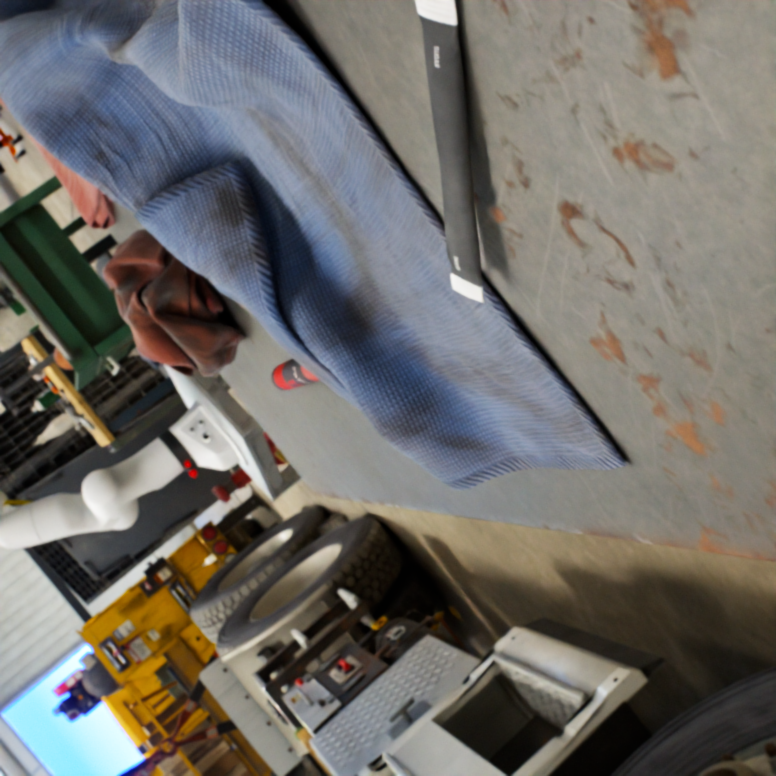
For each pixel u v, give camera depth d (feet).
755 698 7.165
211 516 52.136
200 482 24.858
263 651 16.165
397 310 1.426
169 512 24.885
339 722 11.330
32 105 1.538
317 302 1.476
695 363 0.918
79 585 24.848
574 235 0.942
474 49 0.877
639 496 1.199
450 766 8.647
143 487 9.218
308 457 2.725
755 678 7.400
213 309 2.290
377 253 1.348
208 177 1.509
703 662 10.176
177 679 29.876
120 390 23.077
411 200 1.156
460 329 1.289
